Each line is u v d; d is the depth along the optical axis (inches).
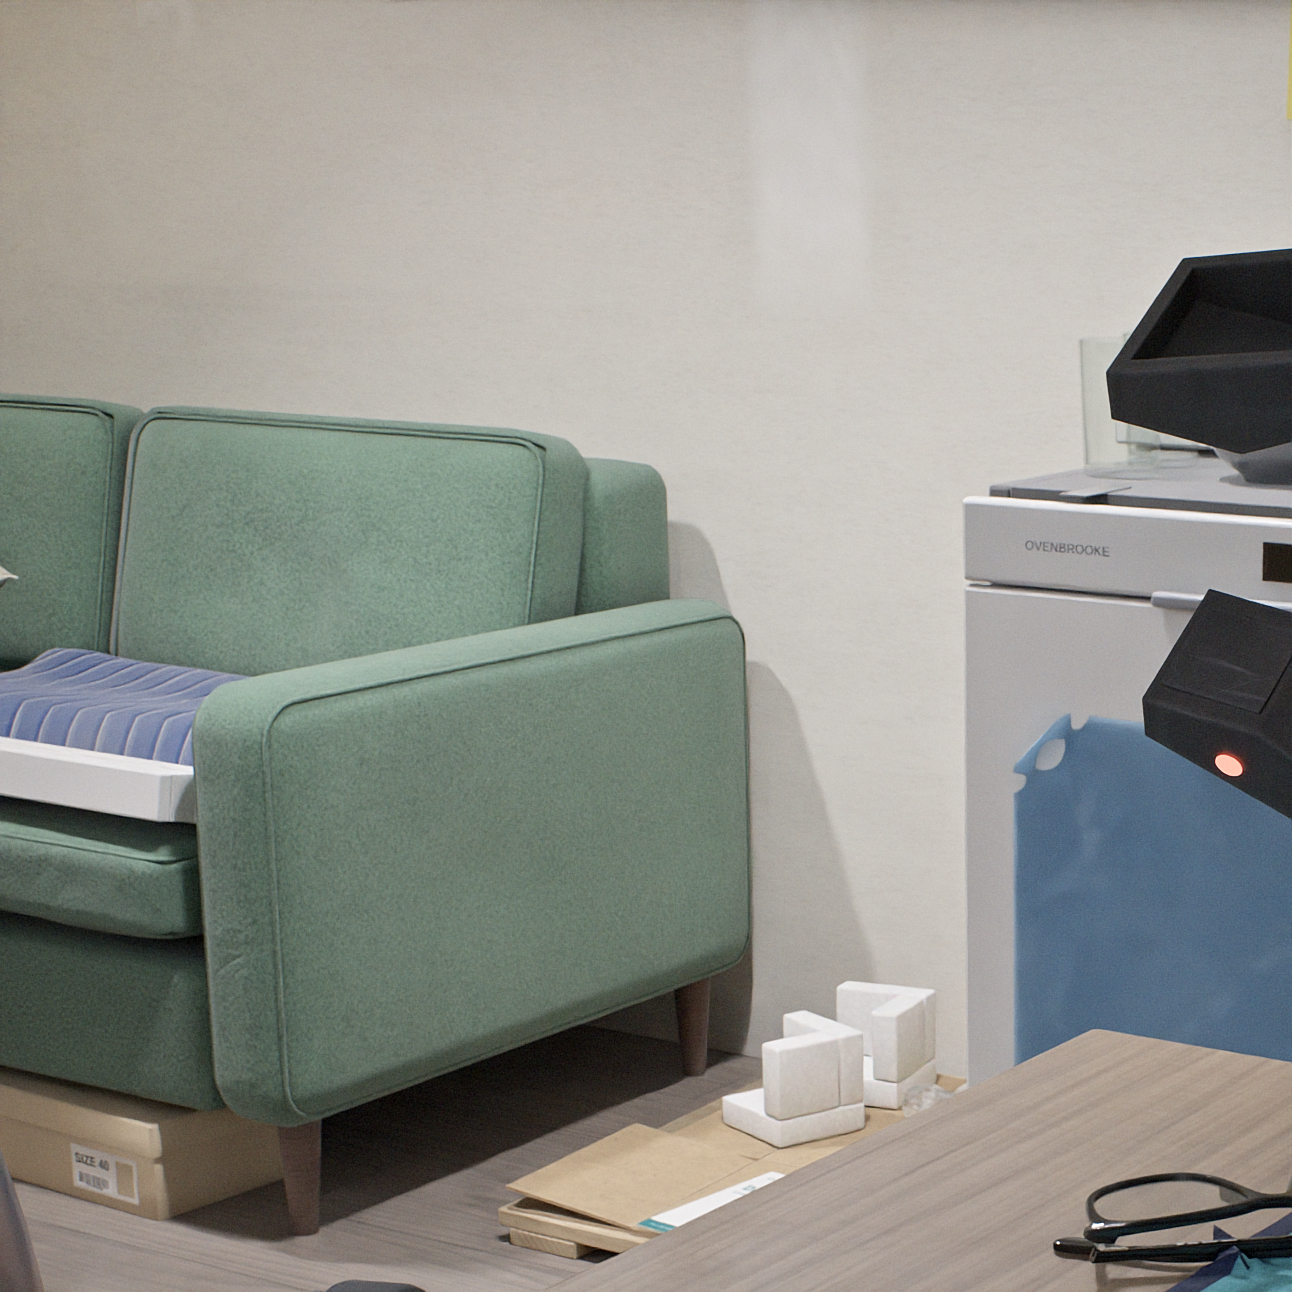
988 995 96.70
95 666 142.16
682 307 142.91
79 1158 128.53
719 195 140.44
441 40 146.69
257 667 144.37
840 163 136.70
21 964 127.21
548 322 147.17
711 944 143.15
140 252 159.99
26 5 160.24
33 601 152.04
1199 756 18.36
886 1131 45.49
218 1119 128.05
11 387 167.22
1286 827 89.72
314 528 142.28
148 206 158.96
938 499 138.00
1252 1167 44.05
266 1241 124.27
